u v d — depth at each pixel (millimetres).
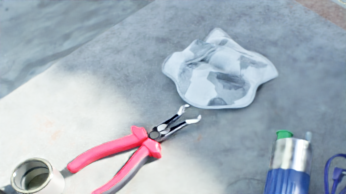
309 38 854
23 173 801
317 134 761
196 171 773
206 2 945
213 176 763
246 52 840
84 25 2188
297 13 888
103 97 881
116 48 932
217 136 796
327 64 820
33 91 922
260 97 815
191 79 820
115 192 775
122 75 897
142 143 793
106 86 892
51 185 770
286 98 804
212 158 778
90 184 799
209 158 779
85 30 2171
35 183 821
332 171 727
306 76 817
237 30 895
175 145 803
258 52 861
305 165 685
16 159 853
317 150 748
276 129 780
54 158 838
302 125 774
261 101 811
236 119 804
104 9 2214
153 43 920
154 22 946
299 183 670
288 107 795
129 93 873
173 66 864
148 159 800
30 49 2184
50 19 2255
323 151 745
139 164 781
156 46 914
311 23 870
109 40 946
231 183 751
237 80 803
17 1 2373
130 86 880
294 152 687
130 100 865
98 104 875
